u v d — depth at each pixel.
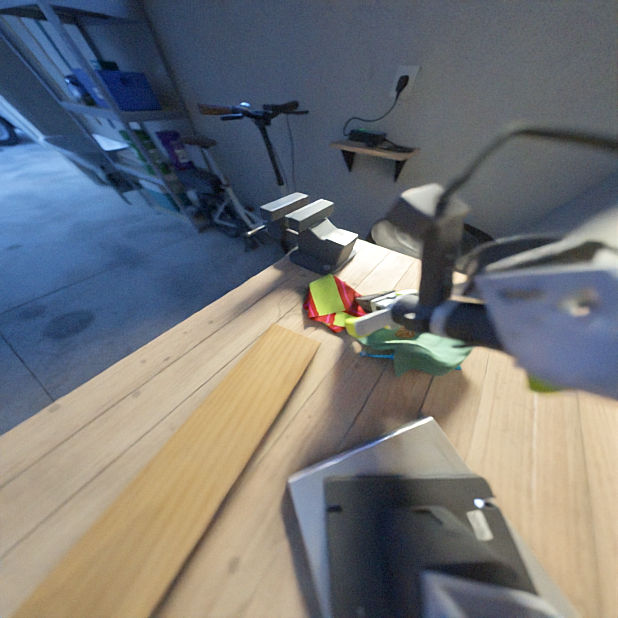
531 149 0.658
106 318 1.227
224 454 0.175
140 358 0.263
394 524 0.149
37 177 2.648
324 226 0.358
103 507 0.173
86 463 0.192
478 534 0.159
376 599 0.137
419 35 0.591
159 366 0.257
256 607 0.144
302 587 0.151
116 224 1.957
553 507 0.186
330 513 0.164
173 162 1.475
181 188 1.838
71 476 0.185
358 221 1.280
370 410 0.234
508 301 0.107
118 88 1.026
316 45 0.721
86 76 1.021
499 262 0.132
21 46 1.610
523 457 0.210
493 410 0.240
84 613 0.121
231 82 0.983
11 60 1.673
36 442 0.200
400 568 0.125
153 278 1.479
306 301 0.333
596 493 0.189
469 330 0.143
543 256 0.115
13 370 0.998
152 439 0.206
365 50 0.670
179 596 0.146
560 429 0.230
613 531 0.168
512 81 0.573
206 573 0.153
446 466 0.193
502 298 0.109
